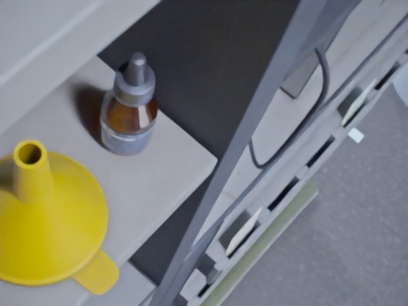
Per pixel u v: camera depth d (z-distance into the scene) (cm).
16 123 40.3
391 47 103.3
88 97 41.7
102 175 39.9
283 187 91.1
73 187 36.1
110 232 38.6
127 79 34.9
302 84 76.2
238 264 155.1
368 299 162.7
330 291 162.0
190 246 65.7
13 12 13.0
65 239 35.6
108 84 42.3
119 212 39.1
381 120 183.4
